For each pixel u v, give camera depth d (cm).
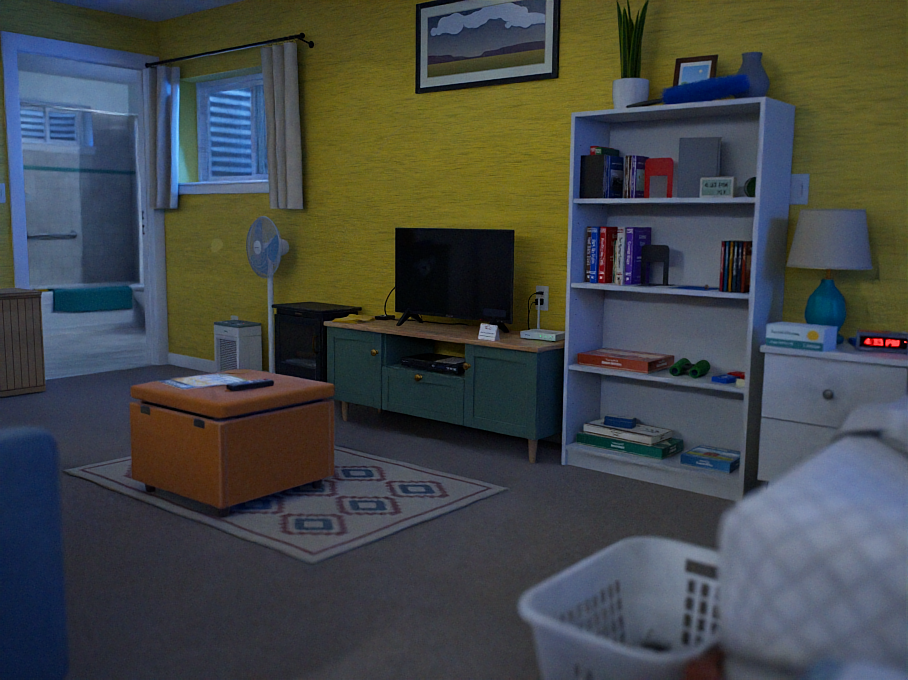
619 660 161.4
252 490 307.7
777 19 331.7
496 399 381.2
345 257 496.7
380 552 275.2
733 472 337.0
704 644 160.8
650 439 354.6
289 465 320.4
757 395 327.9
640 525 302.4
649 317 374.8
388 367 422.0
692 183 341.4
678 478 344.5
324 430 332.9
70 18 548.9
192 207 587.8
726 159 346.6
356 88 478.3
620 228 358.5
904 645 123.4
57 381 553.6
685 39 355.7
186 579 252.9
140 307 819.1
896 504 132.9
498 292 399.3
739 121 341.8
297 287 526.1
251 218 548.2
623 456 358.2
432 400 405.6
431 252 423.1
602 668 164.6
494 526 299.8
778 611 134.9
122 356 655.8
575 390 377.2
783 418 301.6
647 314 375.3
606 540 287.8
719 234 351.4
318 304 493.1
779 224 328.5
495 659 208.8
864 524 128.4
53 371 589.2
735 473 335.7
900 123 308.1
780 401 301.7
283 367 489.1
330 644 215.2
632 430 365.2
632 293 378.9
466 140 432.9
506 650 213.3
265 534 287.2
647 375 347.6
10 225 533.0
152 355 620.8
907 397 218.2
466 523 302.4
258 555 271.6
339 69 485.3
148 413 318.7
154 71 578.3
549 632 171.1
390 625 225.7
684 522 306.0
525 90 407.8
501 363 377.6
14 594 173.1
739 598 138.2
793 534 132.7
